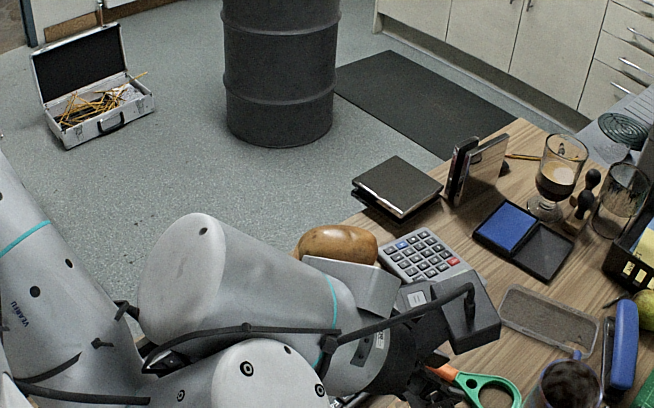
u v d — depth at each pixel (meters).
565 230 0.872
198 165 2.150
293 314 0.381
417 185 0.887
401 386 0.493
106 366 0.359
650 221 0.898
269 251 0.393
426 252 0.800
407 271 0.769
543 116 2.597
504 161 0.994
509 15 2.428
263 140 2.243
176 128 2.339
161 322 0.347
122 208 1.938
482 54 2.655
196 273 0.342
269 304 0.367
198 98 2.534
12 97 2.521
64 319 0.342
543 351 0.690
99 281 1.671
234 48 2.039
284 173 2.138
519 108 2.637
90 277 0.386
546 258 0.820
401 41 3.128
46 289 0.340
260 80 2.065
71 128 2.146
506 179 0.972
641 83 2.041
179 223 0.386
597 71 2.192
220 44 2.988
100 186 2.024
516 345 0.698
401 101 2.590
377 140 2.340
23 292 0.330
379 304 0.442
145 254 1.776
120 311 0.388
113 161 2.145
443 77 2.809
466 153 0.840
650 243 0.849
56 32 3.020
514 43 2.479
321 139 2.323
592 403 0.549
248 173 2.127
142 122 2.366
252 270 0.363
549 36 2.310
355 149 2.282
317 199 2.033
